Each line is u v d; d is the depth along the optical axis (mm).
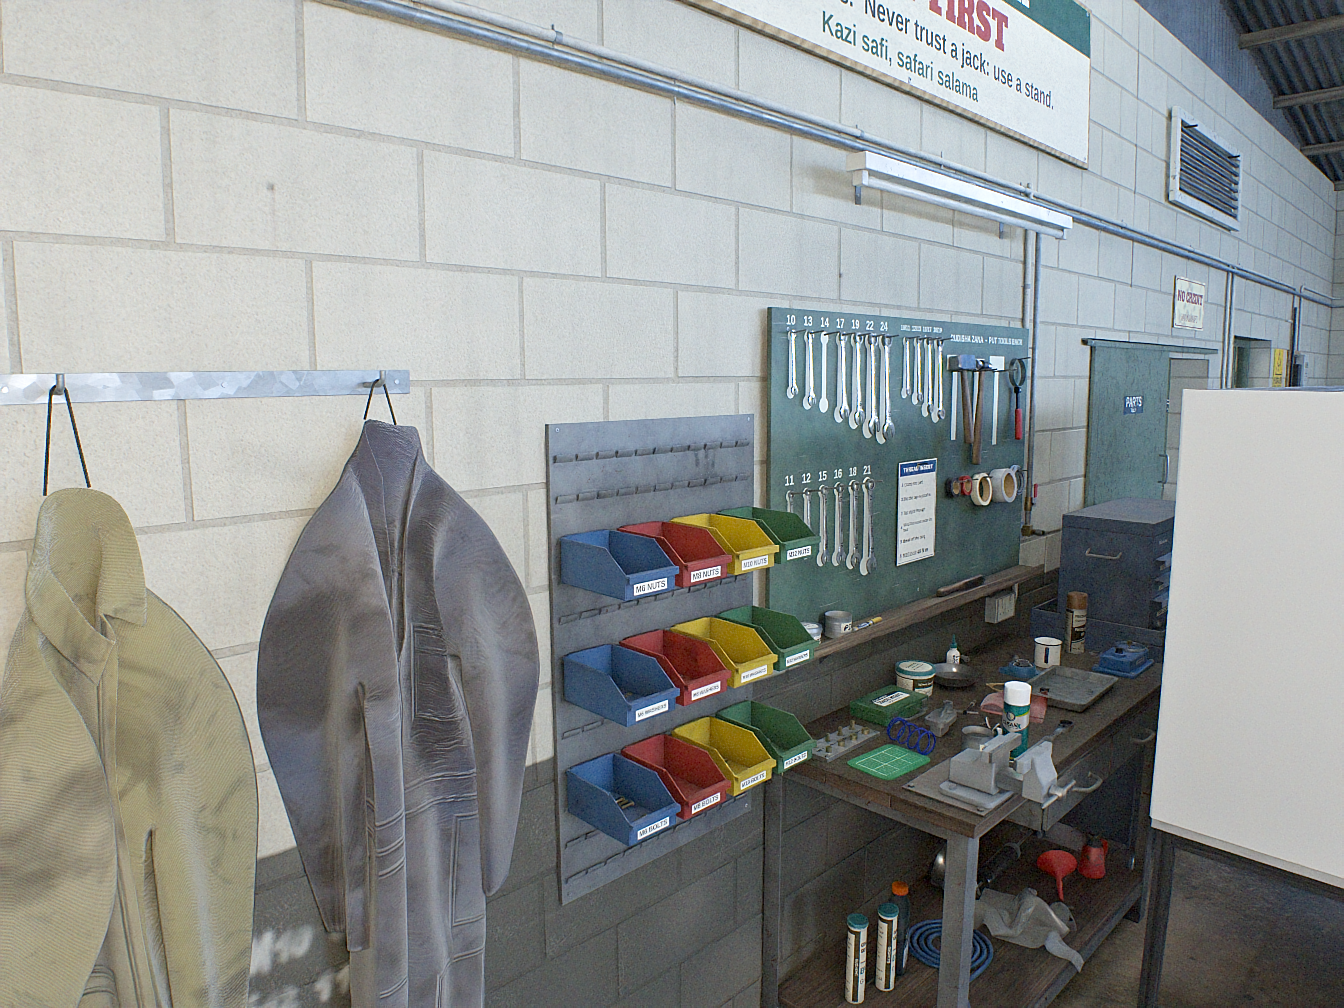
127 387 1206
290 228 1347
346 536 1370
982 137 2800
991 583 2824
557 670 1774
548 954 1843
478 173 1565
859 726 2347
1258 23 5001
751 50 2021
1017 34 2872
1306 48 5151
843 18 2217
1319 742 1836
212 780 1264
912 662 2654
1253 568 1907
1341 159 6607
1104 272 3599
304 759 1427
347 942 1411
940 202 2387
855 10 2249
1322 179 6655
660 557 1719
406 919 1433
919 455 2619
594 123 1732
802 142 2178
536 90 1632
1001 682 2703
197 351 1270
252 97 1287
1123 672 2736
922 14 2467
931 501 2680
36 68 1094
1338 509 1777
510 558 1690
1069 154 3226
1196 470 1978
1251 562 1909
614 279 1808
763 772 1949
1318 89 5641
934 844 3008
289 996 1451
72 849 1118
